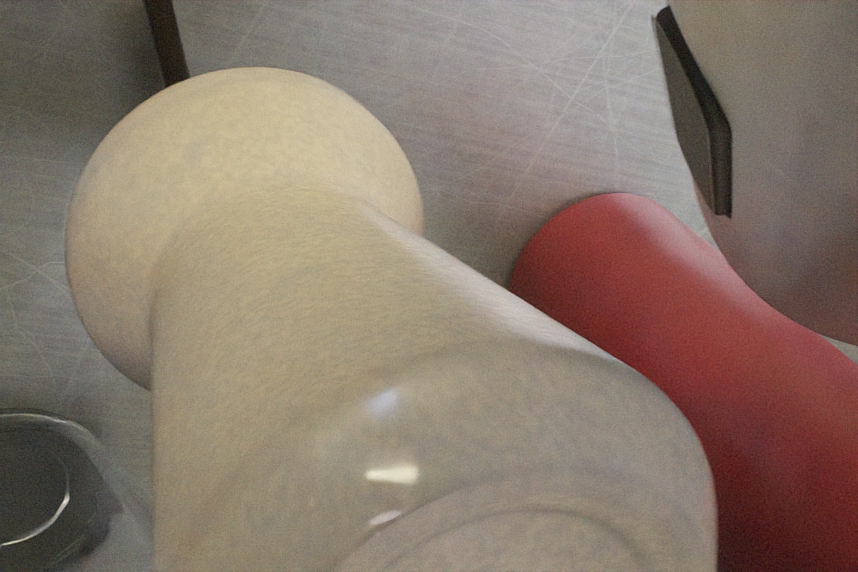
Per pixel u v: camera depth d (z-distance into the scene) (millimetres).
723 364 277
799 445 253
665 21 100
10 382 311
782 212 110
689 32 91
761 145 94
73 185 295
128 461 333
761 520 250
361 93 309
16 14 274
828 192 91
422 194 327
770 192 106
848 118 72
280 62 298
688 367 282
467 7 308
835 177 86
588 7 320
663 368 286
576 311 317
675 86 112
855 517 235
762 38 71
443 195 330
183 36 288
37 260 300
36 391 315
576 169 340
